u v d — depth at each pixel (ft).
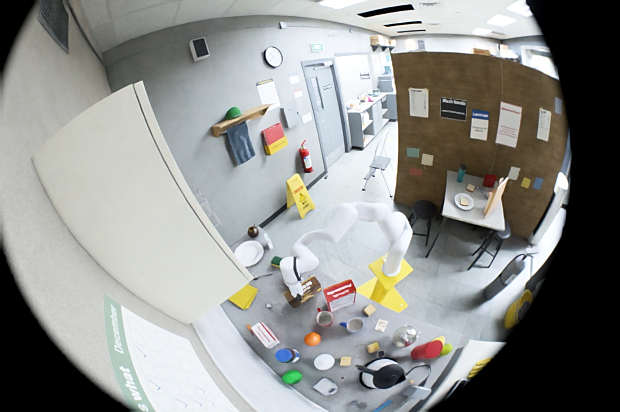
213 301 1.340
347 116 11.803
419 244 4.915
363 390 0.688
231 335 1.788
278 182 8.643
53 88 0.591
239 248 3.941
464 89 3.105
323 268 5.693
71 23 0.696
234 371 0.864
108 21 1.944
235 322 2.316
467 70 2.739
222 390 0.476
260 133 7.504
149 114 0.865
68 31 0.681
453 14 4.919
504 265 1.692
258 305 2.609
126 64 3.671
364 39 12.458
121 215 0.804
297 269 1.994
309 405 0.612
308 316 2.224
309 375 1.212
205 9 4.162
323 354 1.450
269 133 7.436
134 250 0.863
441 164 4.772
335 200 8.796
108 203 0.741
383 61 15.741
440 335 0.906
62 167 0.496
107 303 0.469
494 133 2.661
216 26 5.267
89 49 1.749
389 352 1.151
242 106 6.735
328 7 6.626
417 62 3.975
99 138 0.670
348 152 12.639
